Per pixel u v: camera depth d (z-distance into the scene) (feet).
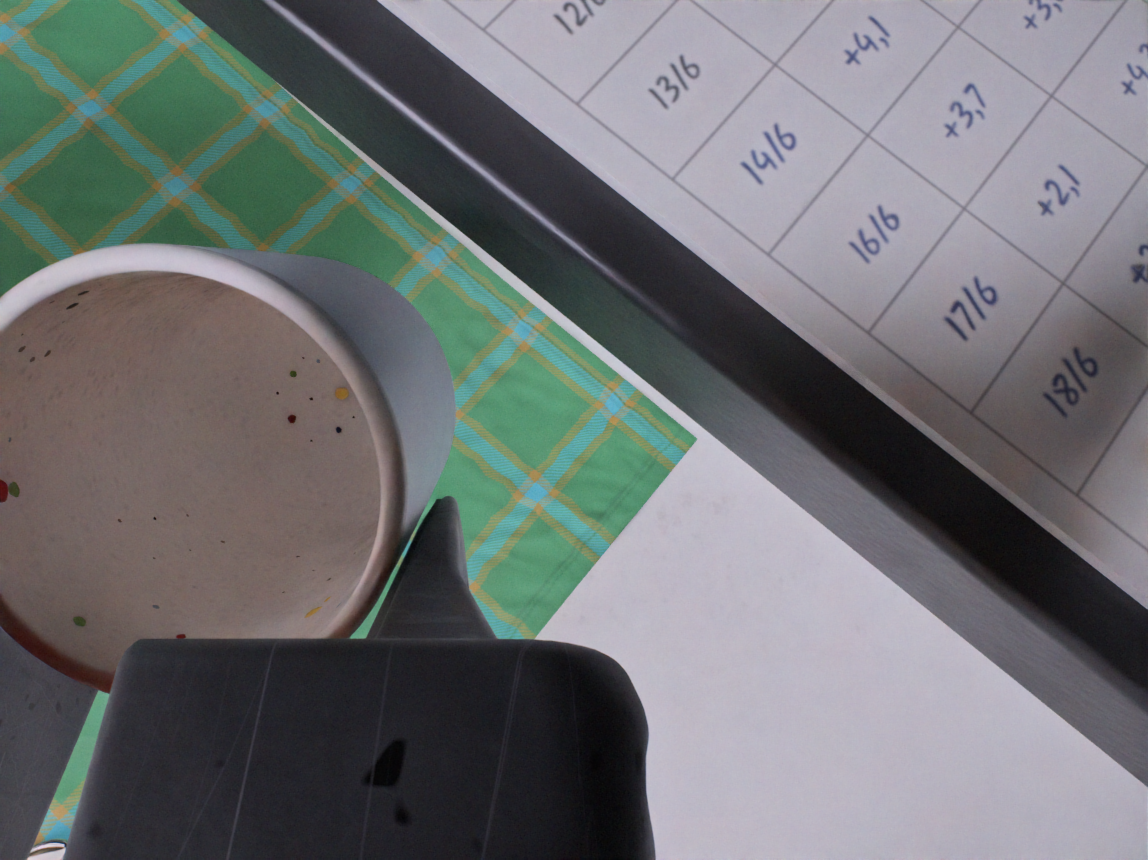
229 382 0.531
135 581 0.420
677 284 0.396
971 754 1.271
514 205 0.402
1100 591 0.382
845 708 1.268
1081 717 0.424
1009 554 0.382
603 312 0.427
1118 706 0.388
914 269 0.401
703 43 0.419
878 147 0.415
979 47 0.434
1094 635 0.377
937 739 1.271
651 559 1.291
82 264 0.330
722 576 1.296
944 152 0.418
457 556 0.387
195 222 1.342
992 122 0.424
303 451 0.542
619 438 1.327
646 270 0.396
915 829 1.238
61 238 1.315
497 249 0.455
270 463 0.541
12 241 1.306
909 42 0.430
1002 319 0.400
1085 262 0.411
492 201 0.413
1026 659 0.414
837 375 0.394
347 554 0.472
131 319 0.426
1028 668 0.421
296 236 1.353
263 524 0.522
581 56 0.410
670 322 0.393
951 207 0.411
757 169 0.405
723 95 0.413
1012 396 0.391
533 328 1.356
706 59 0.417
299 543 0.512
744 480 1.334
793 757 1.245
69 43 1.391
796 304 0.391
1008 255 0.408
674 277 0.397
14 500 0.381
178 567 0.448
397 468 0.342
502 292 1.364
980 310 0.400
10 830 0.397
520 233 0.420
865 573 1.319
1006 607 0.386
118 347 0.436
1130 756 0.422
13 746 0.395
